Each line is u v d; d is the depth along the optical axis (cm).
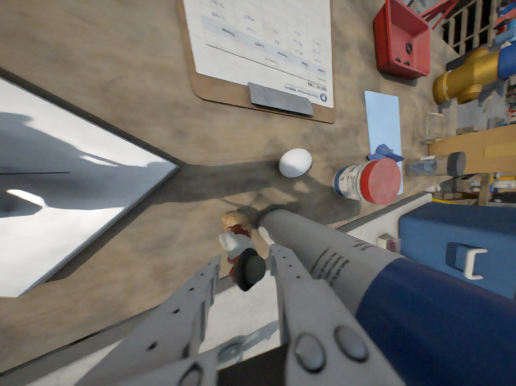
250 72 15.5
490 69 31.7
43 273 9.5
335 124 23.1
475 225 37.6
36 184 9.0
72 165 9.6
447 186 157.3
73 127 9.5
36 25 9.2
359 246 7.8
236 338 25.0
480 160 35.3
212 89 14.0
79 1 9.9
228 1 13.8
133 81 11.6
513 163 31.6
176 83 12.9
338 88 22.6
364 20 23.8
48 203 9.3
